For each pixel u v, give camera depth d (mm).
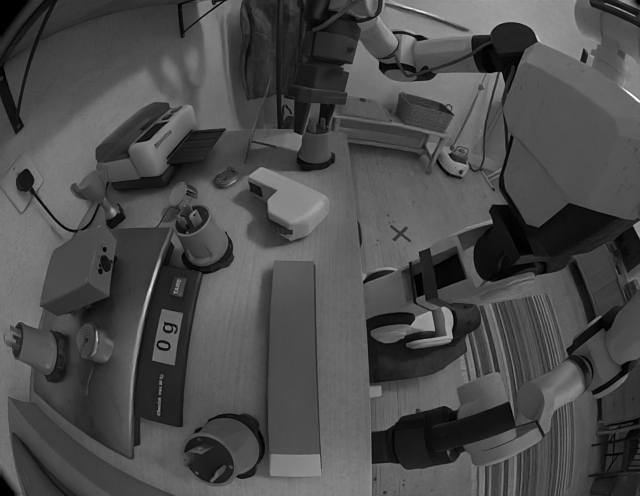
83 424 98
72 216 263
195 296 237
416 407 919
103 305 184
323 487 152
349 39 233
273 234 315
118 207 289
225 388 201
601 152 95
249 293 265
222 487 135
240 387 204
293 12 645
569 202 166
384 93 1661
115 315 182
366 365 233
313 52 245
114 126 330
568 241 198
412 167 1977
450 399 940
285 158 417
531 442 133
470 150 2093
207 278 268
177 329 209
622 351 111
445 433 177
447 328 818
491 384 205
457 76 1408
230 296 259
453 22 959
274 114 1836
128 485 86
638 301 94
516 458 684
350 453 177
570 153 140
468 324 826
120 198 329
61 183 215
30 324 137
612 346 135
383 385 977
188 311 225
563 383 169
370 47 332
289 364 208
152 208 321
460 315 832
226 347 226
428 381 995
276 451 158
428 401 936
